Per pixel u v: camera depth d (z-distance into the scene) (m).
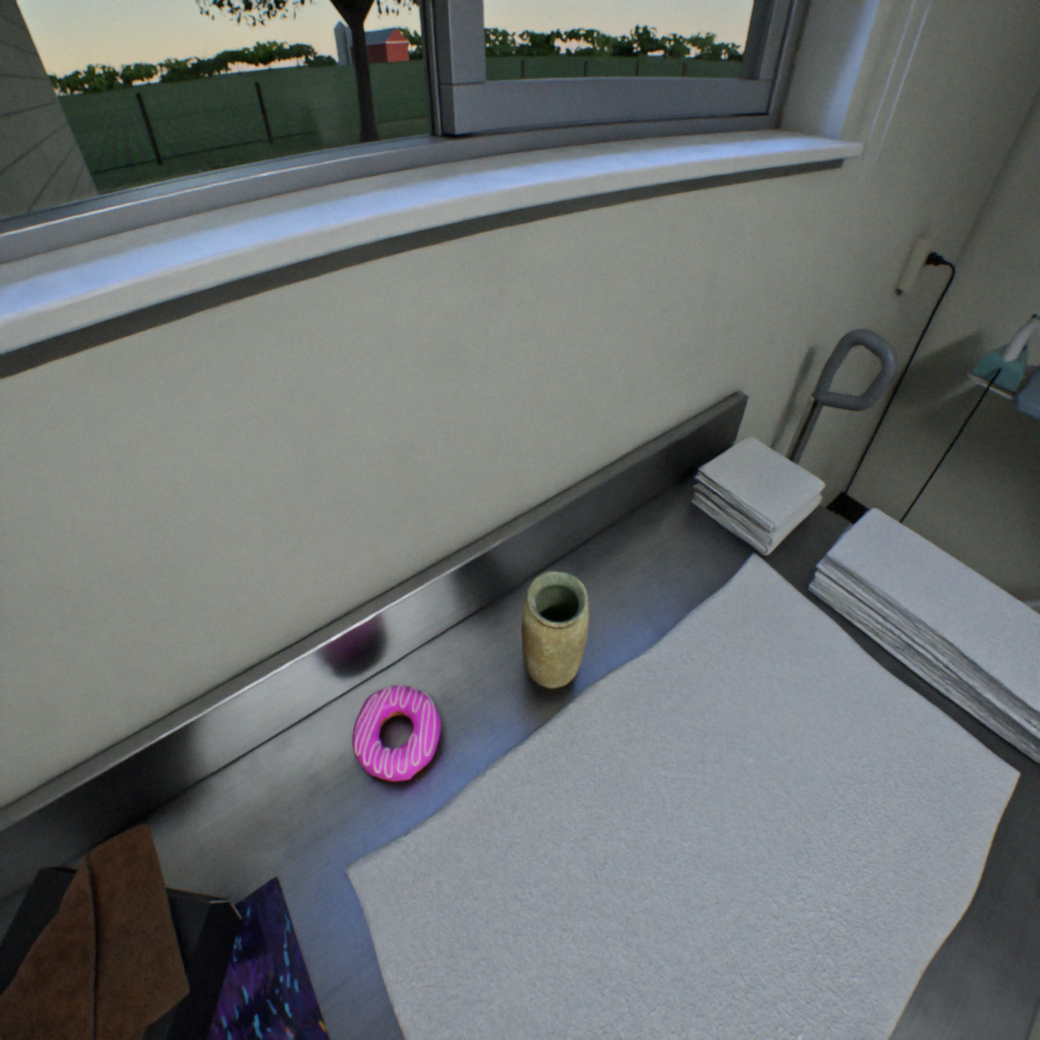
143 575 0.380
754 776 0.508
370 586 0.556
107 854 0.362
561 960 0.404
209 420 0.353
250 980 0.391
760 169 0.586
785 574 0.705
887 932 0.402
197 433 0.352
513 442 0.578
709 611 0.658
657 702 0.573
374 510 0.502
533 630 0.510
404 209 0.334
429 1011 0.378
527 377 0.536
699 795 0.498
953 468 1.624
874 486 1.903
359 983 0.394
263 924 0.421
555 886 0.445
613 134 0.551
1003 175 1.230
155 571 0.385
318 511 0.460
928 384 1.601
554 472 0.657
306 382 0.387
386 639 0.583
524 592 0.693
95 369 0.289
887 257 1.007
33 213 0.330
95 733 0.424
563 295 0.504
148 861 0.374
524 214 0.425
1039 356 1.310
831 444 1.504
